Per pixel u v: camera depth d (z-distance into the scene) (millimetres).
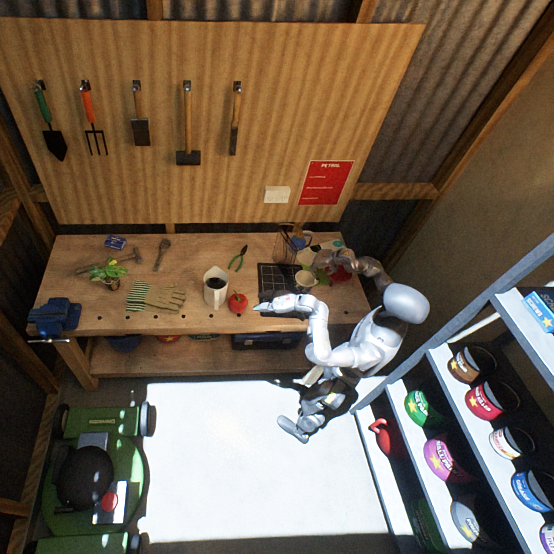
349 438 2009
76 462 1610
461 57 1305
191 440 1982
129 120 1344
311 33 1137
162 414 2069
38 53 1151
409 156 1626
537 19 1217
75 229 1901
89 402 2102
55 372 2171
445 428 1575
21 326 1799
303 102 1315
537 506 1038
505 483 1106
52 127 1352
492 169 1442
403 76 1342
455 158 1579
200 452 1943
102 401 2108
